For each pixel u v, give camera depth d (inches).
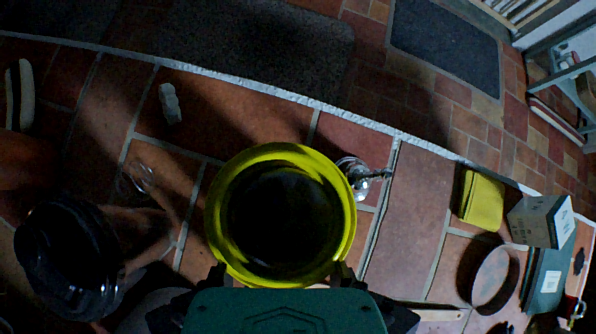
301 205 7.23
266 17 40.38
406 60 42.54
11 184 8.41
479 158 42.34
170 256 12.82
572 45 35.22
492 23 46.77
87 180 12.64
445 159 15.00
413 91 42.01
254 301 5.35
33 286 4.71
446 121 42.19
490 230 14.75
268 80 39.27
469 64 44.05
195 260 12.95
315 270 7.58
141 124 13.35
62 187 12.39
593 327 44.08
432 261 14.27
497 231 15.01
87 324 11.54
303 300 5.45
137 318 8.67
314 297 5.56
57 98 12.80
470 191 14.38
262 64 39.44
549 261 14.73
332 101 39.95
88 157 12.78
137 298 12.28
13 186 8.64
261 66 39.39
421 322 13.81
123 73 13.49
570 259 15.14
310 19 41.07
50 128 12.57
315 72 40.17
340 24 41.61
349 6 42.57
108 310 5.47
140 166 13.13
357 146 14.46
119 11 38.17
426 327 13.81
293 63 39.96
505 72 45.68
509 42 46.87
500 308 13.66
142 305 9.96
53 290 4.45
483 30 46.06
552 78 37.95
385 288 13.82
